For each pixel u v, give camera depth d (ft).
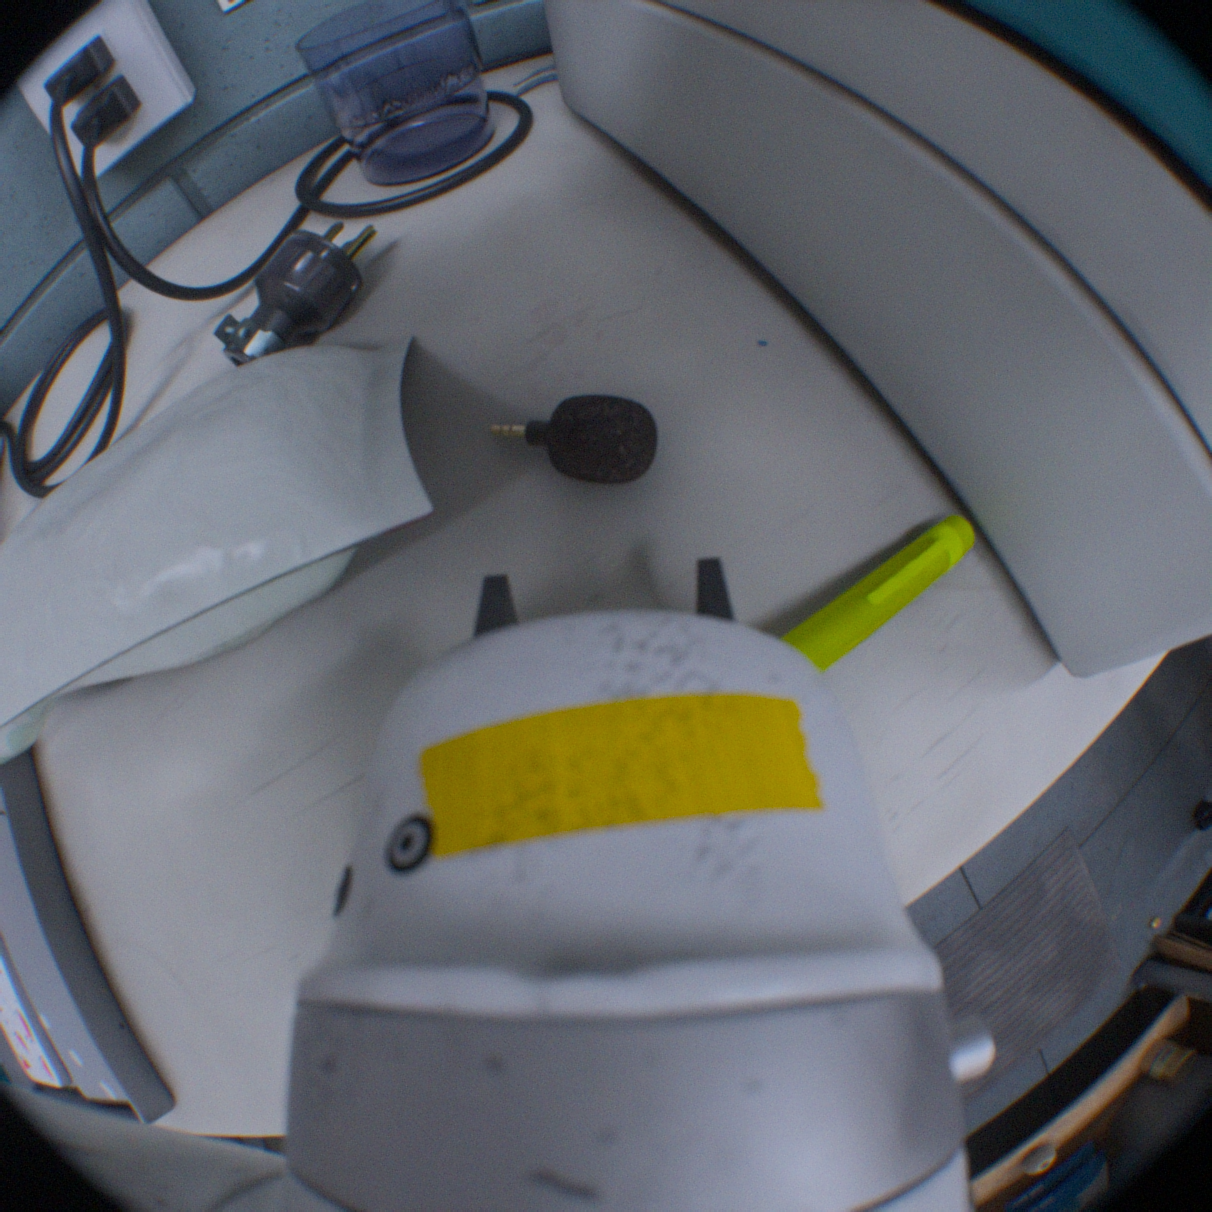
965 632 0.521
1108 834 3.006
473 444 0.620
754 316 0.637
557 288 0.672
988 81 0.204
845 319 0.530
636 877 0.174
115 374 0.580
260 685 0.569
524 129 0.769
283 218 0.800
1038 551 0.434
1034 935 2.892
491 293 0.680
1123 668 0.489
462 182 0.751
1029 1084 2.485
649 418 0.532
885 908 0.182
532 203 0.727
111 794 0.549
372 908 0.186
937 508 0.557
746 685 0.240
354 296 0.708
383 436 0.465
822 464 0.580
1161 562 0.294
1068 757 0.474
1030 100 0.188
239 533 0.343
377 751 0.262
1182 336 0.196
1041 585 0.449
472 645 0.274
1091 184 0.195
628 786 0.198
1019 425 0.387
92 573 0.326
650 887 0.171
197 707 0.569
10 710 0.325
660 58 0.472
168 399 0.706
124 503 0.340
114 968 0.480
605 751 0.210
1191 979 1.881
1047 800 3.161
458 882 0.180
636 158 0.742
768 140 0.444
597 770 0.204
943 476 0.566
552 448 0.541
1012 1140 2.301
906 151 0.316
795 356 0.617
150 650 0.357
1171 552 0.280
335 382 0.524
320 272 0.599
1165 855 2.845
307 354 0.540
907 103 0.278
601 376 0.629
